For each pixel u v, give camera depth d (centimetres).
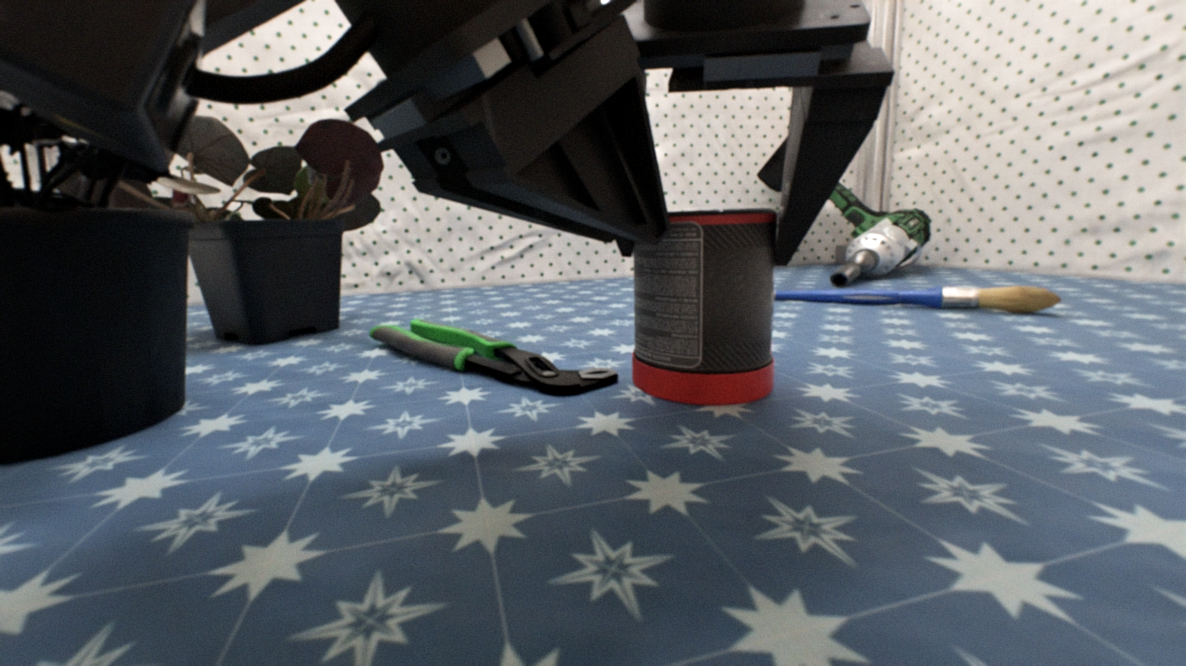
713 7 17.5
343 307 60.1
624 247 26.0
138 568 13.5
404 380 29.7
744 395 23.7
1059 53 63.2
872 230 69.0
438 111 15.0
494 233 75.7
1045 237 66.2
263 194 67.1
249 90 12.7
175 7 7.5
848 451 18.7
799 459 18.2
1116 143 58.6
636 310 26.3
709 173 83.0
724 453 18.9
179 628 11.4
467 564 13.2
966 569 12.3
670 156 80.8
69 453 21.1
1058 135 64.0
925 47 80.0
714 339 23.2
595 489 16.7
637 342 26.4
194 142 39.4
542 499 16.2
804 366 29.5
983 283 60.3
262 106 65.5
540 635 10.8
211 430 23.0
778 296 53.4
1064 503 14.9
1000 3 69.2
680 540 13.8
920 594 11.6
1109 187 59.6
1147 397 22.8
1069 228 63.6
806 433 20.4
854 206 74.2
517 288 72.5
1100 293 50.4
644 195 20.6
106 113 7.8
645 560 13.1
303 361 35.0
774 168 76.3
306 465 19.2
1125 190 58.2
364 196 46.6
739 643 10.4
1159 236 55.8
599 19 14.8
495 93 13.5
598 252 80.3
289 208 45.2
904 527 14.0
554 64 14.6
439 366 32.5
